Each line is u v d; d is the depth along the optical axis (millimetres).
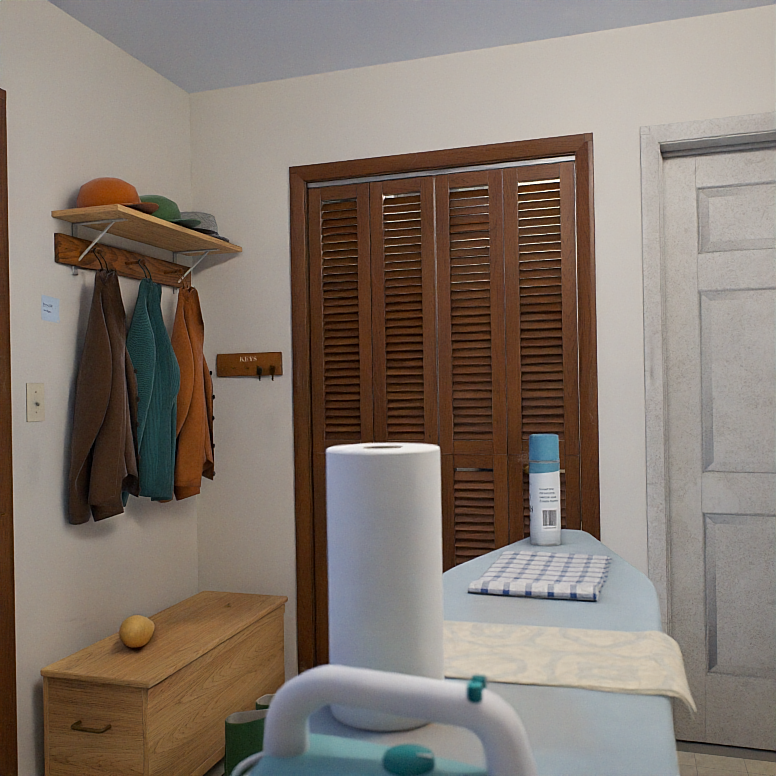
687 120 2535
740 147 2575
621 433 2602
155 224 2476
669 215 2670
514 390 2722
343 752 622
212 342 3073
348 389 2919
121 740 2133
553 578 1346
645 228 2561
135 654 2309
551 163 2693
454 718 576
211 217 2862
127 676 2132
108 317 2387
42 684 2280
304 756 617
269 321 2997
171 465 2691
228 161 3048
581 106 2637
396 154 2838
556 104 2662
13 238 2203
